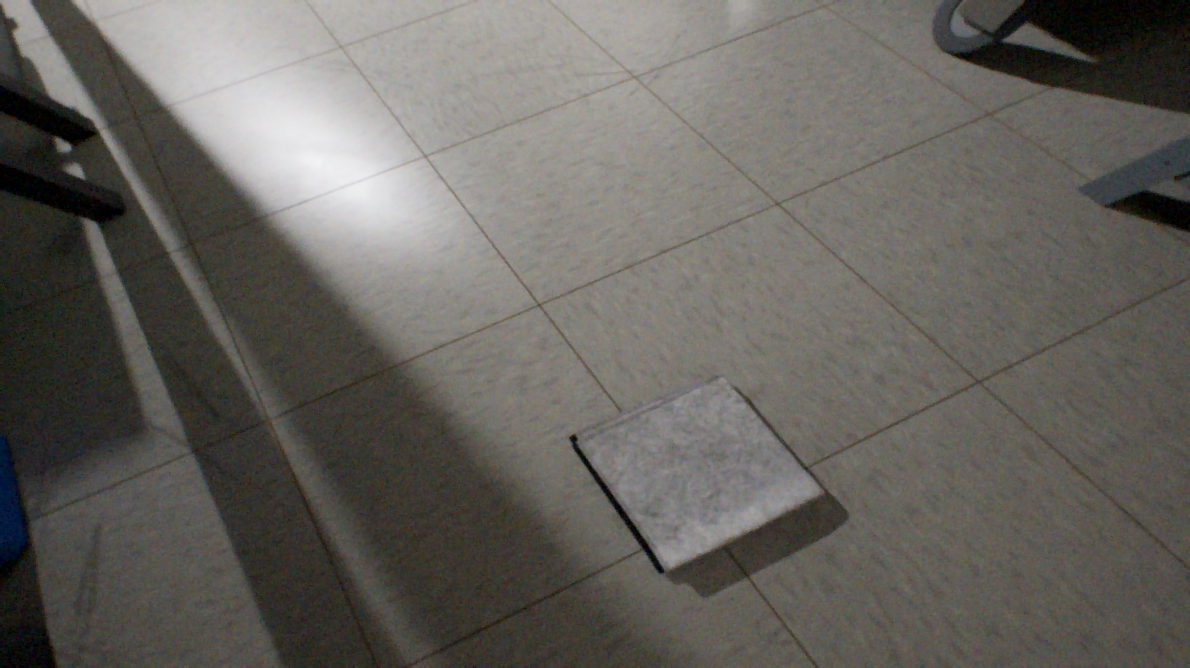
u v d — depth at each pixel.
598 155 0.452
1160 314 0.359
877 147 0.436
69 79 0.541
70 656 0.313
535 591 0.312
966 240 0.393
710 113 0.464
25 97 0.443
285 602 0.318
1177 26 0.472
